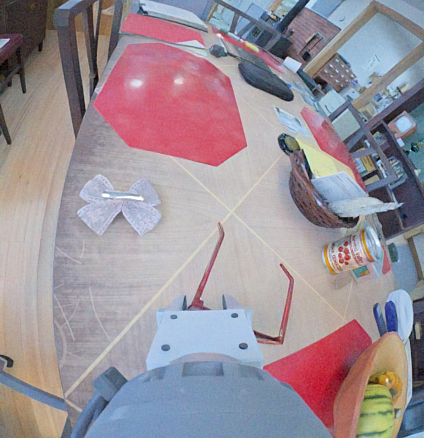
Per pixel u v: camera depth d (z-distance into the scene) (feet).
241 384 0.190
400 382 0.833
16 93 2.869
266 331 0.919
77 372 0.499
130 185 0.895
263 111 1.826
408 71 8.763
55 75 3.555
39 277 2.251
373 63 8.847
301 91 2.821
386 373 0.919
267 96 2.066
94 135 0.895
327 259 1.311
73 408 0.426
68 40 0.693
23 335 1.803
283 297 1.051
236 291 0.937
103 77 1.072
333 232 1.558
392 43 7.159
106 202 0.767
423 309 4.102
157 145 1.047
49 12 3.418
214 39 2.302
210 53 1.896
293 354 0.921
